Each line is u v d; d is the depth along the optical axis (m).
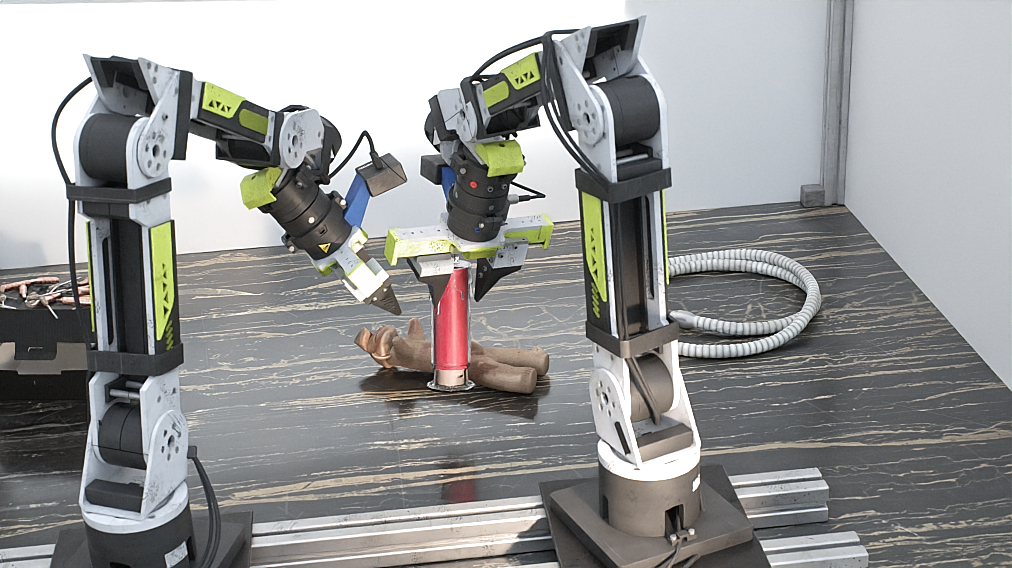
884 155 2.117
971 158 1.818
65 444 1.754
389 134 2.219
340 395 1.831
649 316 1.422
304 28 2.144
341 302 2.074
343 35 2.154
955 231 1.887
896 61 2.038
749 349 1.866
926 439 1.674
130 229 1.360
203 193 2.223
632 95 1.313
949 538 1.500
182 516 1.384
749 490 1.521
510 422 1.752
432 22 2.161
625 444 1.398
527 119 1.549
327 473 1.668
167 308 1.349
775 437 1.693
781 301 2.012
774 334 1.889
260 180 1.559
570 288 2.081
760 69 2.242
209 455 1.715
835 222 2.250
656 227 1.376
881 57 2.094
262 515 1.597
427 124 1.637
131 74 1.352
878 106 2.123
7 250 2.225
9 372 1.837
